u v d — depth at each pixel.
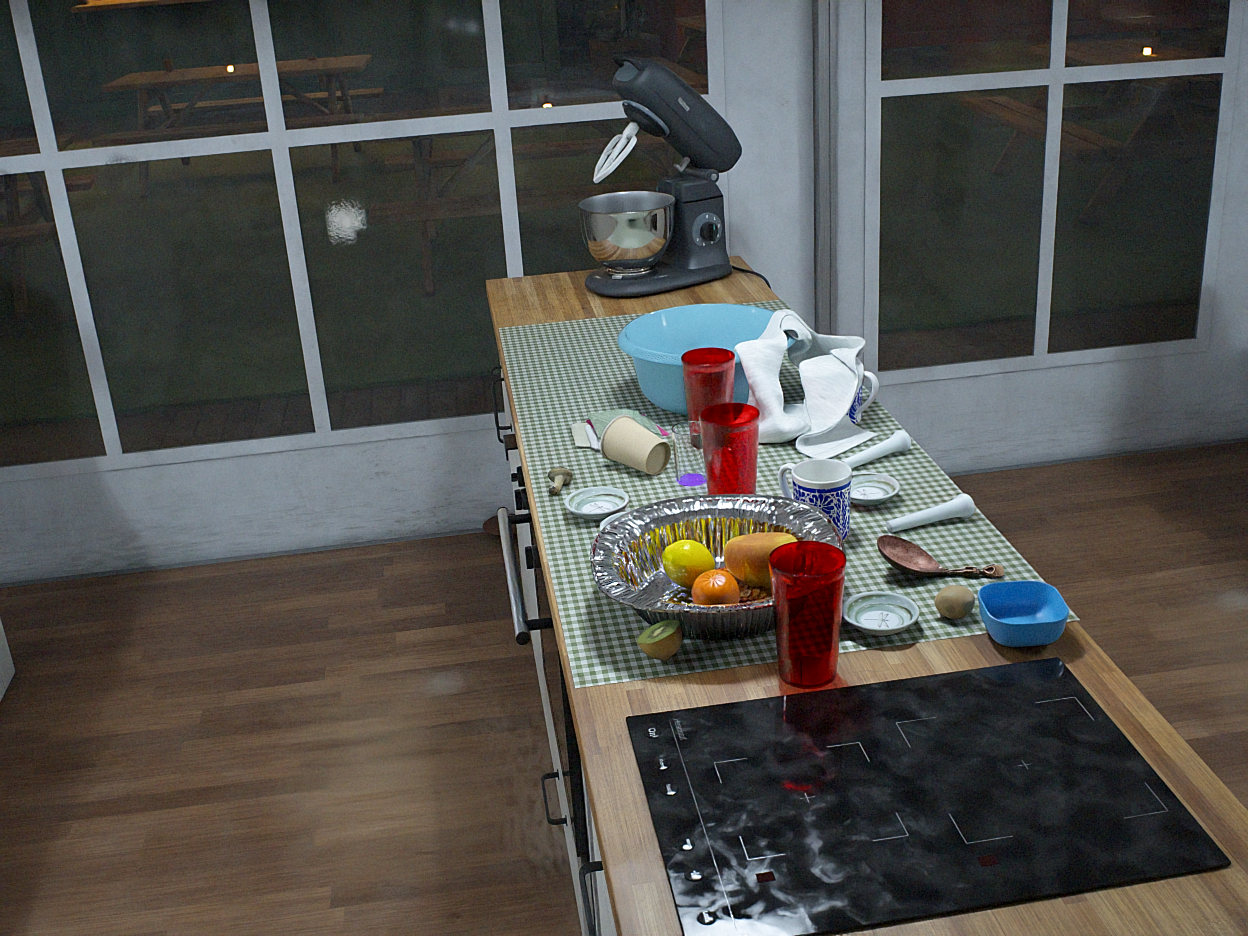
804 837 1.317
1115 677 1.545
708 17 3.639
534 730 3.125
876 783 1.388
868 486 2.041
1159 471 4.220
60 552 3.958
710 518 1.866
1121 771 1.379
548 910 2.568
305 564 3.978
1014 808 1.336
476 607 3.680
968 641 1.638
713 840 1.321
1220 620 3.381
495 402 2.913
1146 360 4.250
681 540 1.786
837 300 4.016
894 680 1.562
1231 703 3.048
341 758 3.065
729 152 3.109
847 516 1.896
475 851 2.740
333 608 3.720
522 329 2.901
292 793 2.953
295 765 3.049
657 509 1.865
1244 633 3.317
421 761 3.038
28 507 3.889
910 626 1.677
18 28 3.391
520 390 2.549
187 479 3.934
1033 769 1.392
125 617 3.739
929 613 1.703
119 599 3.840
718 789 1.395
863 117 3.814
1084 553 3.754
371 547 4.057
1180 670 3.186
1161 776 1.373
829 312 3.968
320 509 4.029
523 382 2.590
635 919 1.231
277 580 3.894
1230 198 4.076
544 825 2.804
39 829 2.878
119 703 3.330
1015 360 4.173
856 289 4.011
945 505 1.926
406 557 3.982
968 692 1.530
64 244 3.616
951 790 1.369
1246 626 3.347
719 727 1.497
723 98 3.730
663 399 2.346
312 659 3.475
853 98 3.788
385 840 2.788
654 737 1.487
